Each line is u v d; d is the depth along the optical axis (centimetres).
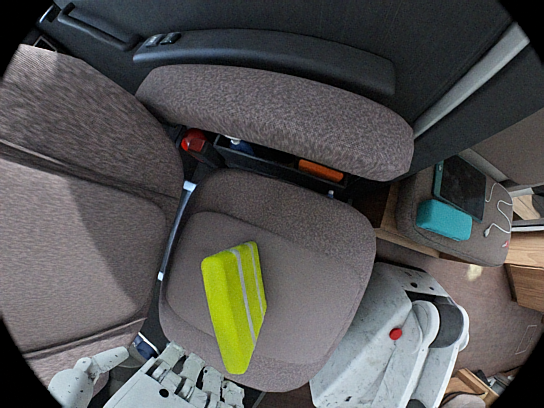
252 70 17.6
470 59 10.5
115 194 19.5
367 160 15.8
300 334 32.5
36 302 8.1
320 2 13.7
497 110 10.8
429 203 33.3
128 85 46.4
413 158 31.0
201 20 19.7
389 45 15.8
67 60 7.0
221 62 21.1
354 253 34.5
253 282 27.0
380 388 33.3
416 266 75.5
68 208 13.1
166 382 6.1
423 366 34.3
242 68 18.0
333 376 41.5
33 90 5.5
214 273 16.4
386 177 17.9
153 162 24.1
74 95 9.6
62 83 7.8
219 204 39.5
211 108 17.3
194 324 34.7
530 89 5.2
